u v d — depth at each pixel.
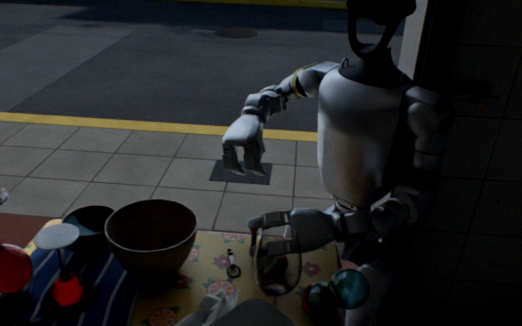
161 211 1.007
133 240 0.992
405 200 0.937
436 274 1.605
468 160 1.387
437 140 0.895
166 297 0.907
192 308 0.884
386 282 1.058
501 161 1.379
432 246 1.550
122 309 0.875
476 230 1.503
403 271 1.100
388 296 1.072
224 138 1.005
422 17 1.227
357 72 0.961
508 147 1.355
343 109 0.969
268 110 1.037
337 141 1.007
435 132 0.878
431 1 1.184
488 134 1.342
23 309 0.868
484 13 1.186
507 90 1.275
